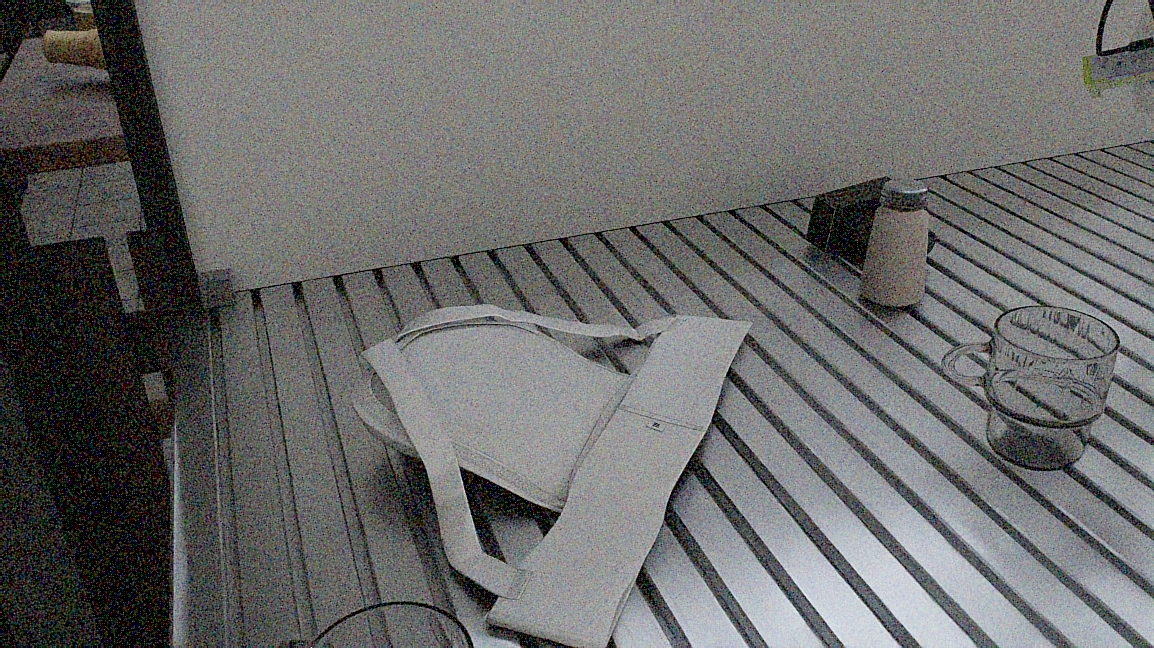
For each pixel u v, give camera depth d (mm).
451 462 655
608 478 670
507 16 940
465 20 929
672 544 637
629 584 605
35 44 1277
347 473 718
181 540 655
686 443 693
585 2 958
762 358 853
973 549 626
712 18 1008
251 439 753
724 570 615
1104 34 1179
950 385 791
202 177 915
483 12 931
